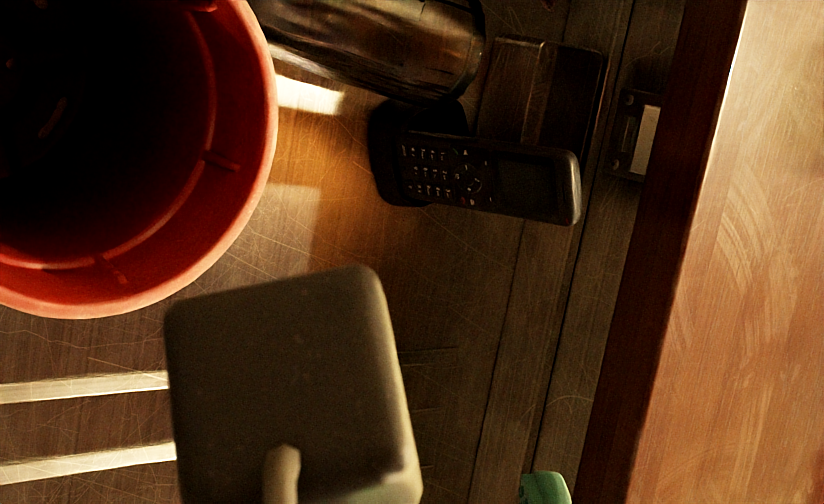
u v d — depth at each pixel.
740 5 0.658
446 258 0.815
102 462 0.669
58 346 0.631
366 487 0.107
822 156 0.762
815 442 0.877
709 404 0.759
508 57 0.768
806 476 0.884
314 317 0.111
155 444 0.691
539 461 0.862
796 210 0.761
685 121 0.687
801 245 0.778
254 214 0.692
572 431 0.836
